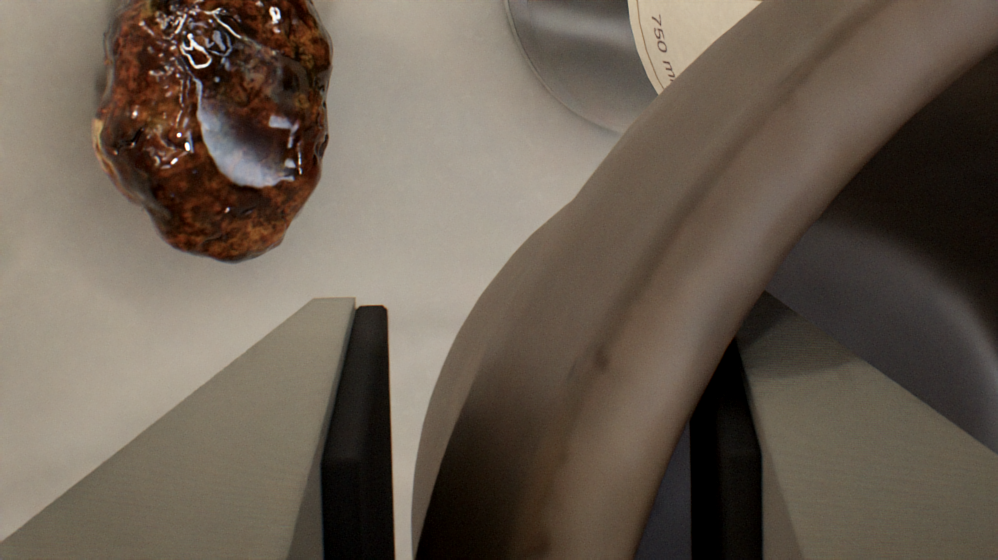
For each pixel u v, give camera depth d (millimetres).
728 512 146
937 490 133
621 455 149
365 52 566
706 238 151
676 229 152
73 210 539
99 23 539
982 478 135
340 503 146
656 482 150
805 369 156
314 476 142
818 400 150
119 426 547
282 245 561
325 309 173
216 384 156
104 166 526
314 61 530
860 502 132
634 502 150
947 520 129
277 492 135
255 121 522
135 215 545
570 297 160
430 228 576
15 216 534
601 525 149
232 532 129
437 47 574
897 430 144
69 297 540
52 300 539
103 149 521
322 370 158
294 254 562
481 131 580
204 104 517
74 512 133
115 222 543
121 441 548
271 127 524
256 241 528
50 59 535
